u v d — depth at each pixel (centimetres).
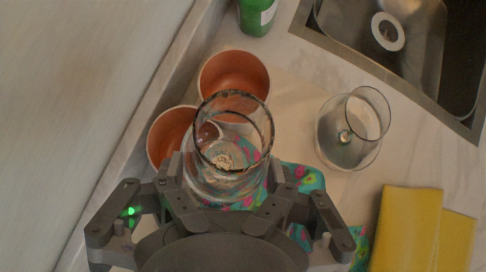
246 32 48.2
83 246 40.1
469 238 35.1
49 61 25.2
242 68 45.5
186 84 48.1
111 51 32.2
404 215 36.6
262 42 48.6
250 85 47.4
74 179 36.4
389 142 41.8
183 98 49.3
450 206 37.1
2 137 24.0
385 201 36.9
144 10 34.1
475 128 38.0
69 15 24.8
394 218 36.1
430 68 57.7
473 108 38.6
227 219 19.1
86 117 33.3
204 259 12.6
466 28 47.9
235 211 19.9
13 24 20.4
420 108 41.4
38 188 30.9
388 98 43.0
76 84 29.6
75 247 39.9
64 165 33.4
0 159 24.7
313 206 20.0
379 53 61.2
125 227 19.7
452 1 55.8
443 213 37.1
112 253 17.9
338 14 64.7
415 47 59.4
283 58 47.5
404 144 41.2
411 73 58.7
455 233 35.8
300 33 47.5
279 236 17.5
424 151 40.1
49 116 28.1
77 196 38.6
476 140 37.6
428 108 40.9
